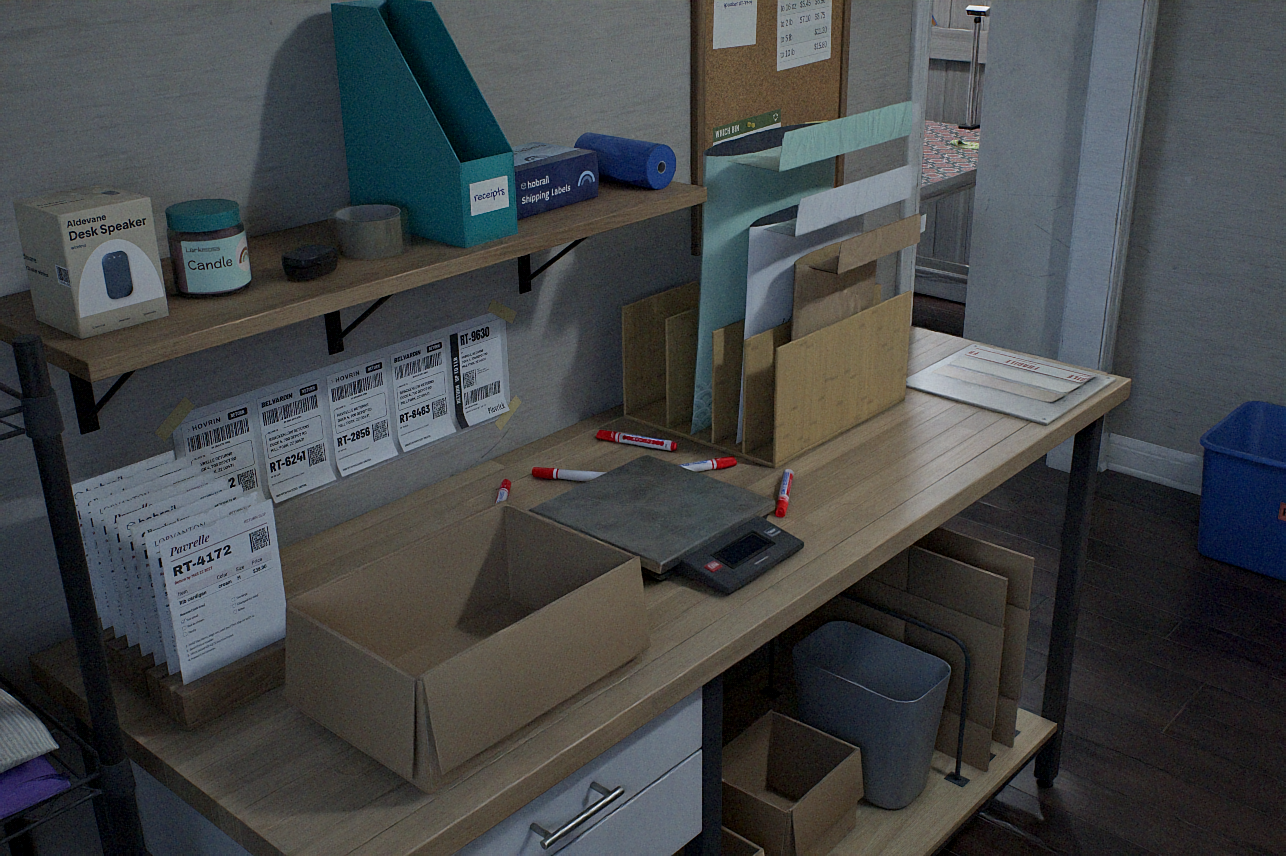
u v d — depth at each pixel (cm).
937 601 253.2
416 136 168.7
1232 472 354.7
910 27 279.7
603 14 212.9
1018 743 266.3
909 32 279.9
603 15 212.9
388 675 137.3
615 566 159.9
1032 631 335.8
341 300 153.7
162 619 150.3
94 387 164.6
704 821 178.8
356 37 170.7
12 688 151.3
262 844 134.9
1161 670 319.3
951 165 455.8
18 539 162.2
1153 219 391.1
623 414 233.5
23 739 131.2
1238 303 382.1
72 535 126.9
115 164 159.4
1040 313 424.3
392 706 137.8
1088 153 384.5
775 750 250.9
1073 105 396.7
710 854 181.9
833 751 241.5
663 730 165.7
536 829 149.9
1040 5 394.2
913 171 220.8
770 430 219.4
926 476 209.0
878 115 210.9
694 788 174.5
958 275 539.7
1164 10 371.3
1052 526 387.2
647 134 227.7
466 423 211.7
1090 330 400.7
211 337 142.3
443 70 174.8
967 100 545.1
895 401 235.6
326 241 172.9
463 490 206.5
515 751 146.6
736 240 211.8
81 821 178.8
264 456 185.7
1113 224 386.0
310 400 189.1
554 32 206.1
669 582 179.9
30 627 166.3
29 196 152.8
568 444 222.0
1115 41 369.8
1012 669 258.8
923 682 250.8
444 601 166.7
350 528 195.4
